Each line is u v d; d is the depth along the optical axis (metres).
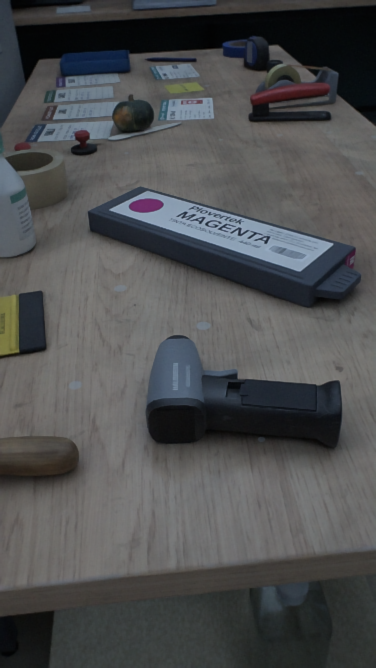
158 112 1.148
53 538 0.369
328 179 0.834
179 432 0.422
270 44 3.375
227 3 2.592
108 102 1.219
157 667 0.956
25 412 0.465
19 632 1.215
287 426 0.414
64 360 0.517
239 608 1.031
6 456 0.396
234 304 0.580
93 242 0.702
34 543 0.367
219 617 1.019
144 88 1.310
